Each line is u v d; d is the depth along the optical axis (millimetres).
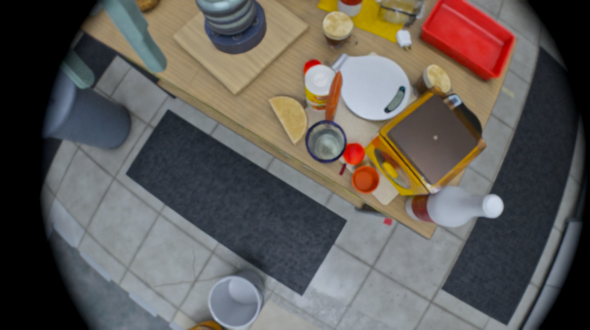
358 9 671
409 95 656
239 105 658
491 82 667
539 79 1631
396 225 1491
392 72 644
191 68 675
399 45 683
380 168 615
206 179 1532
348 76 642
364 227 1490
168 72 675
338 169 632
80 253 1463
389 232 1485
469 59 625
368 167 592
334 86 466
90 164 1553
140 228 1492
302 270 1453
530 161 1540
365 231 1487
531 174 1527
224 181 1530
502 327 1388
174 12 705
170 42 689
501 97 1610
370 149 582
